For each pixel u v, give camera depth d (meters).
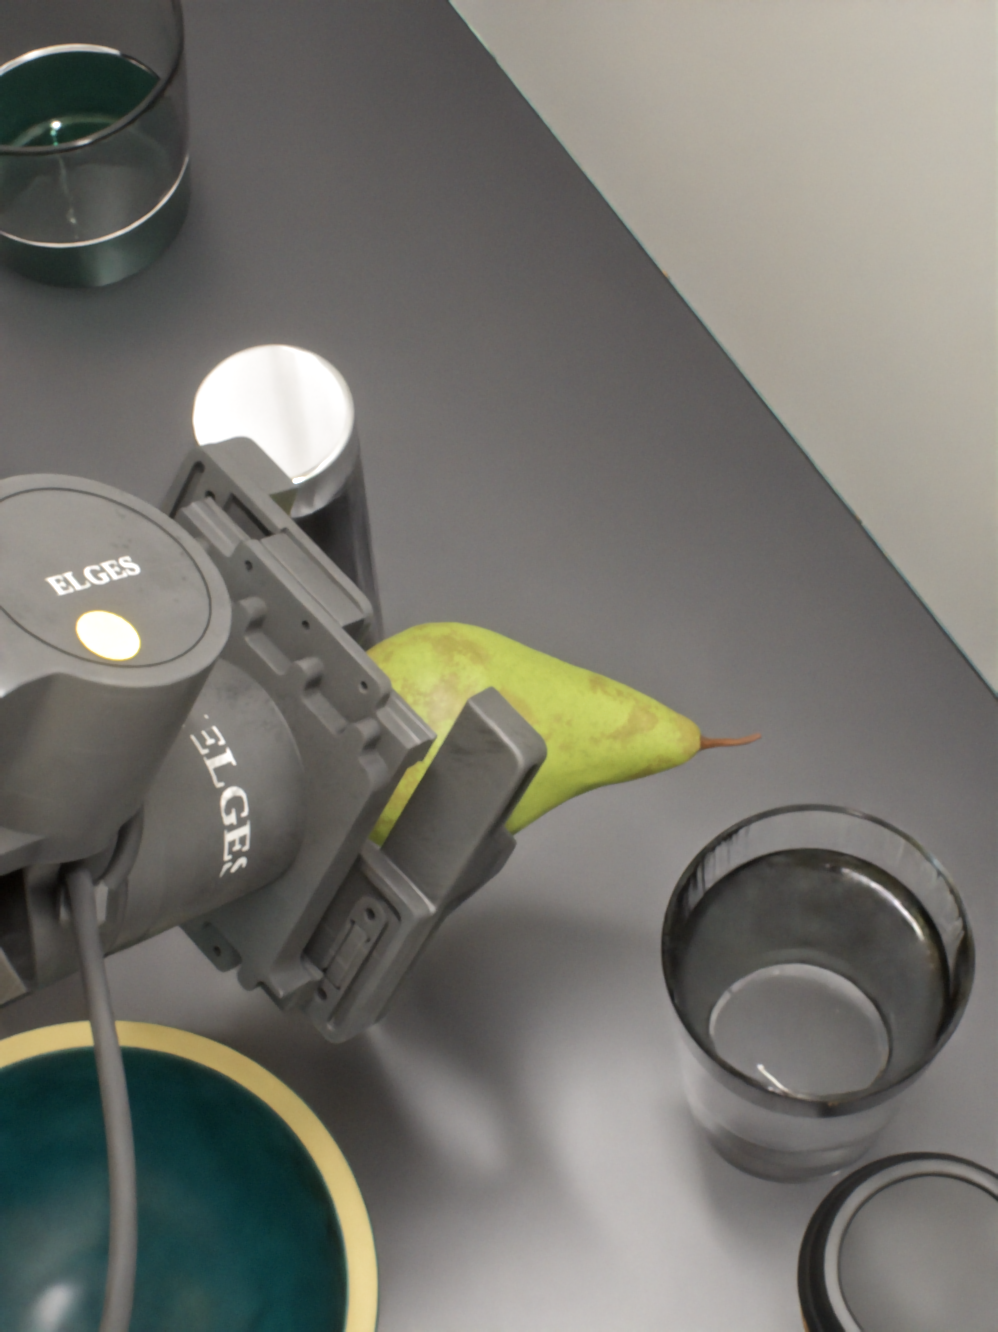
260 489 0.696
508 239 1.011
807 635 0.948
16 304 1.005
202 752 0.662
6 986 0.582
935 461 0.883
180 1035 0.827
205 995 0.904
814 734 0.934
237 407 0.822
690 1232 0.871
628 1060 0.892
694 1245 0.869
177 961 0.908
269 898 0.700
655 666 0.945
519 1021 0.898
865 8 0.766
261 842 0.674
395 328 0.997
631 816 0.924
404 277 1.005
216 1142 0.849
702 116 0.902
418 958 0.753
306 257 1.010
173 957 0.909
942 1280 0.757
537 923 0.911
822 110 0.822
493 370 0.990
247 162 1.026
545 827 0.923
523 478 0.973
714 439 0.977
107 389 0.990
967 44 0.727
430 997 0.902
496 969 0.905
